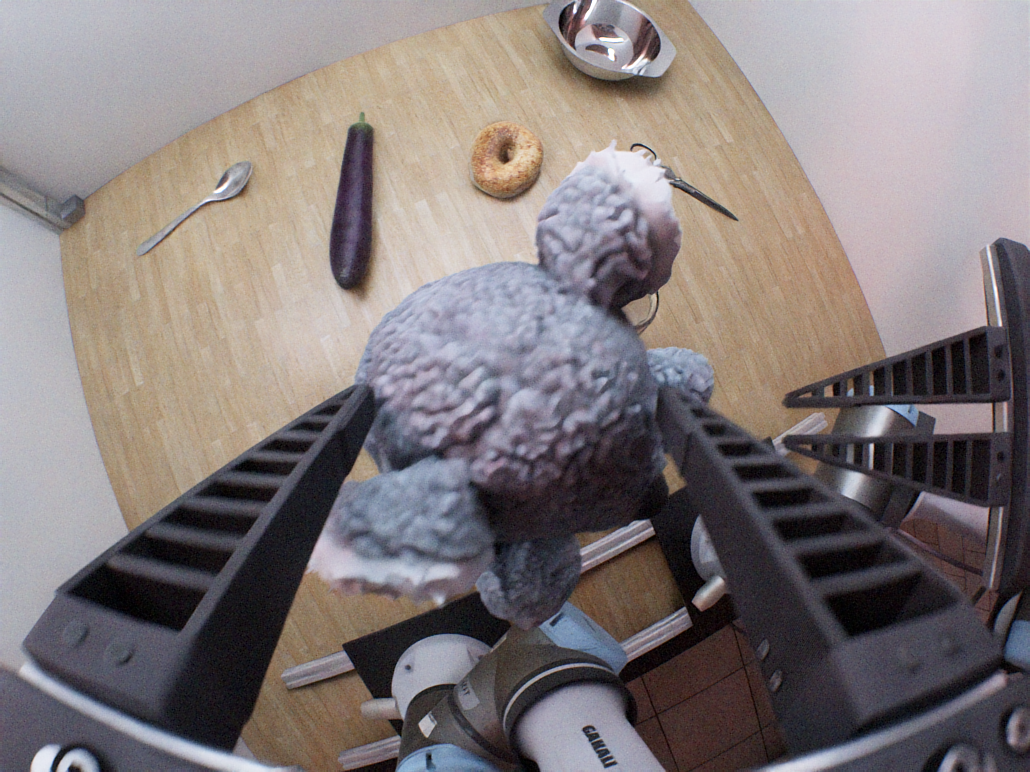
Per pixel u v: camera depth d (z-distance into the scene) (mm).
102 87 366
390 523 110
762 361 595
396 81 574
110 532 447
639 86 613
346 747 491
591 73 573
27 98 292
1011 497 133
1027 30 197
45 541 329
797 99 571
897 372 166
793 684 56
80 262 502
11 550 274
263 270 534
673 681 1240
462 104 580
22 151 348
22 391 365
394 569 107
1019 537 122
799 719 52
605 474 131
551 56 603
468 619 501
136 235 516
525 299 128
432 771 290
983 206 369
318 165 552
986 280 151
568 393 118
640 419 133
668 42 558
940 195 425
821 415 578
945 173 403
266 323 530
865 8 378
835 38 448
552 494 125
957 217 413
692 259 596
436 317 130
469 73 586
